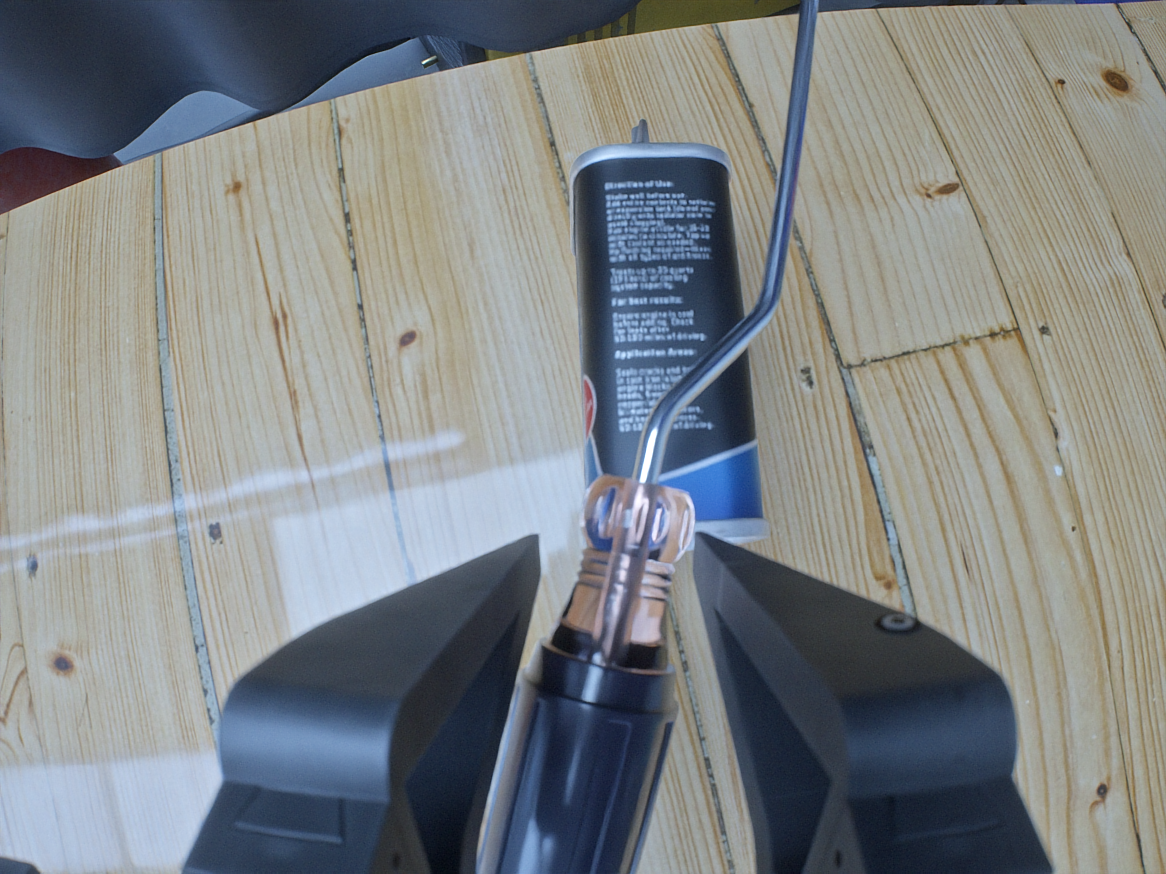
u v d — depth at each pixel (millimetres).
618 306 188
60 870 221
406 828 72
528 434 255
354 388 259
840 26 292
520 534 248
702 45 289
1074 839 218
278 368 261
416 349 262
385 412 257
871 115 281
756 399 256
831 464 251
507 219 272
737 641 119
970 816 60
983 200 273
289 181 278
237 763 69
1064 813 221
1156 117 284
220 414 258
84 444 256
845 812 65
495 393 258
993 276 265
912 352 259
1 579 245
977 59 289
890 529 246
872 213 271
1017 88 286
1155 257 268
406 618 95
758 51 288
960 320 262
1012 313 262
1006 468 249
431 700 81
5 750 230
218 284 269
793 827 92
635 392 182
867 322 262
